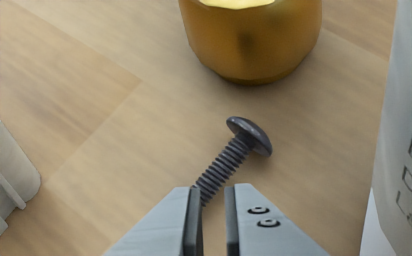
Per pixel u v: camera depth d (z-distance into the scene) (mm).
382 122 99
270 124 173
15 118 204
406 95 81
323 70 174
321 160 164
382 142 101
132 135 187
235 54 164
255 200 118
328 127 167
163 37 197
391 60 86
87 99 198
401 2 75
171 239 103
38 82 207
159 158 181
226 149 167
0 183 176
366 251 135
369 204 124
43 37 214
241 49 161
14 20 222
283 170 167
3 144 169
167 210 119
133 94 193
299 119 171
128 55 199
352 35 175
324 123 168
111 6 209
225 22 154
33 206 189
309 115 170
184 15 168
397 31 80
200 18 159
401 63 81
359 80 169
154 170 180
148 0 205
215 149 176
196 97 185
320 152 165
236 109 179
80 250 178
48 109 201
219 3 151
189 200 127
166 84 190
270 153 163
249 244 96
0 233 188
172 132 183
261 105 177
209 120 180
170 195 129
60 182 189
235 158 164
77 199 185
